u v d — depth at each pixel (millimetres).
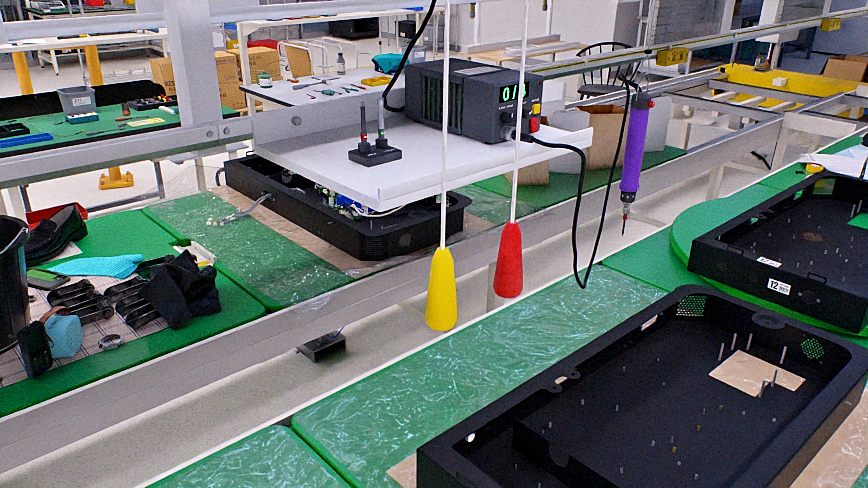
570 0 8721
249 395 2722
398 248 2057
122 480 2297
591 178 2772
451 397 1462
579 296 1874
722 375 1542
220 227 2274
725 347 1642
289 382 2803
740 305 1634
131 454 2410
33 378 1497
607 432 1358
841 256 2027
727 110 4189
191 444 2461
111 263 1997
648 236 2250
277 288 1894
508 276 544
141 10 1828
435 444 1180
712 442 1335
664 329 1714
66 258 2048
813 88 4682
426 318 509
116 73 7707
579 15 8683
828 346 1527
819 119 3602
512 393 1313
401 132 910
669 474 1255
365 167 775
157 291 1719
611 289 1913
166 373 1609
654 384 1504
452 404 1441
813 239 2137
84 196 4695
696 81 4793
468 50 5873
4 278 1522
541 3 9070
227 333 1692
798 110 4040
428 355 1605
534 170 2659
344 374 2858
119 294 1809
